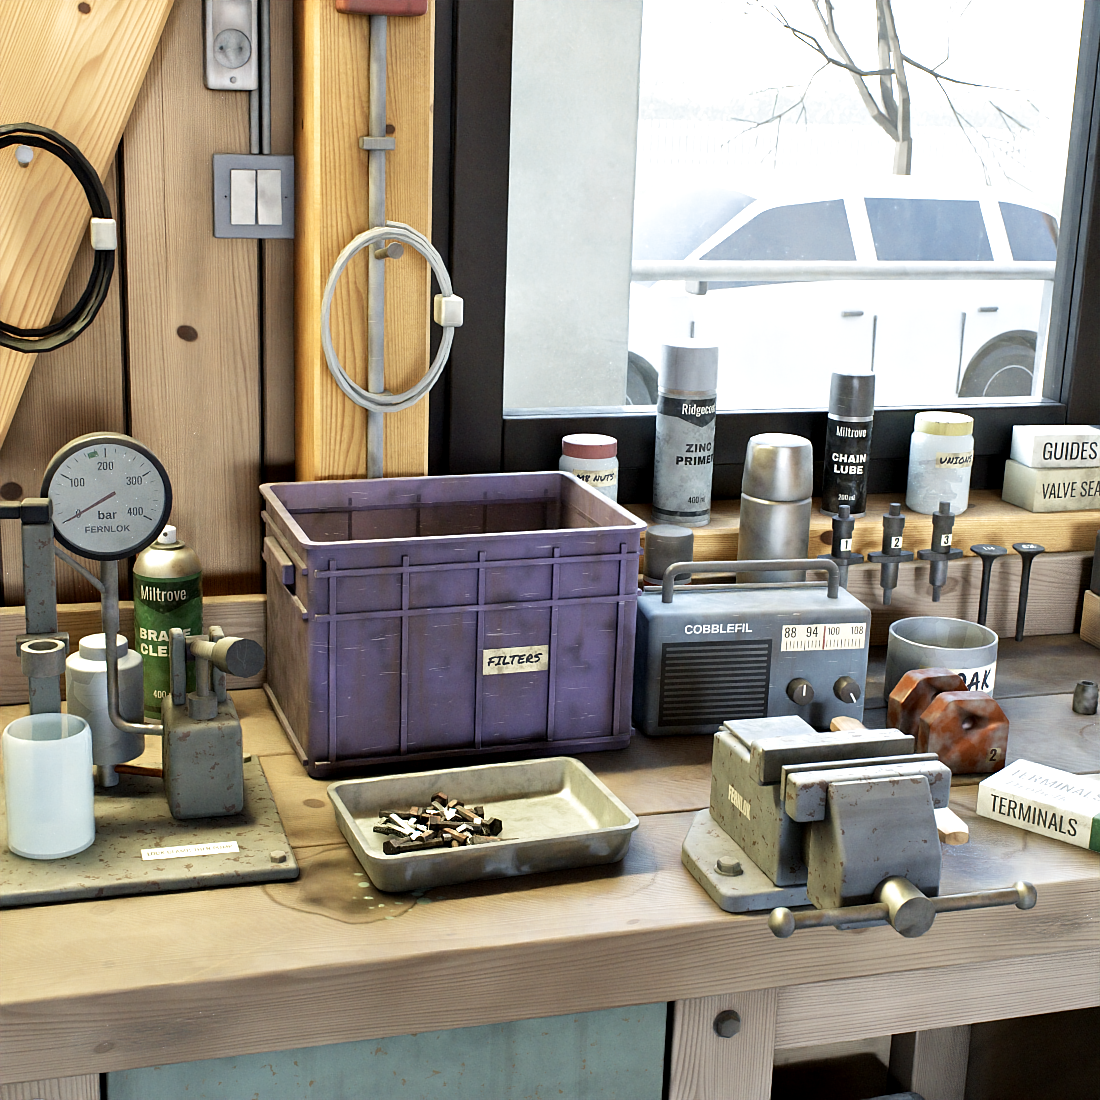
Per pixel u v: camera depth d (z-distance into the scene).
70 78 1.640
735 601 1.716
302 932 1.296
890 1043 2.119
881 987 1.453
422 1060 1.337
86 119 1.653
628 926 1.322
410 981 1.272
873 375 1.971
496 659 1.595
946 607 2.006
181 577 1.657
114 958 1.250
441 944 1.285
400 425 1.794
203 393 1.869
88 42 1.636
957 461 2.010
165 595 1.656
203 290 1.841
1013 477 2.089
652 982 1.332
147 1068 1.273
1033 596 2.036
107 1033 1.215
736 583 1.871
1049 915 1.425
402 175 1.728
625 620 1.628
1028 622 2.043
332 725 1.557
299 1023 1.256
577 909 1.346
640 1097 1.403
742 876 1.374
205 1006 1.231
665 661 1.677
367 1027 1.272
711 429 1.924
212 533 1.912
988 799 1.535
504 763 1.532
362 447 1.788
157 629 1.665
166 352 1.847
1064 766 1.662
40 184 1.657
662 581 1.703
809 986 1.432
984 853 1.468
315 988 1.252
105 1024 1.213
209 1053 1.241
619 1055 1.387
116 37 1.642
